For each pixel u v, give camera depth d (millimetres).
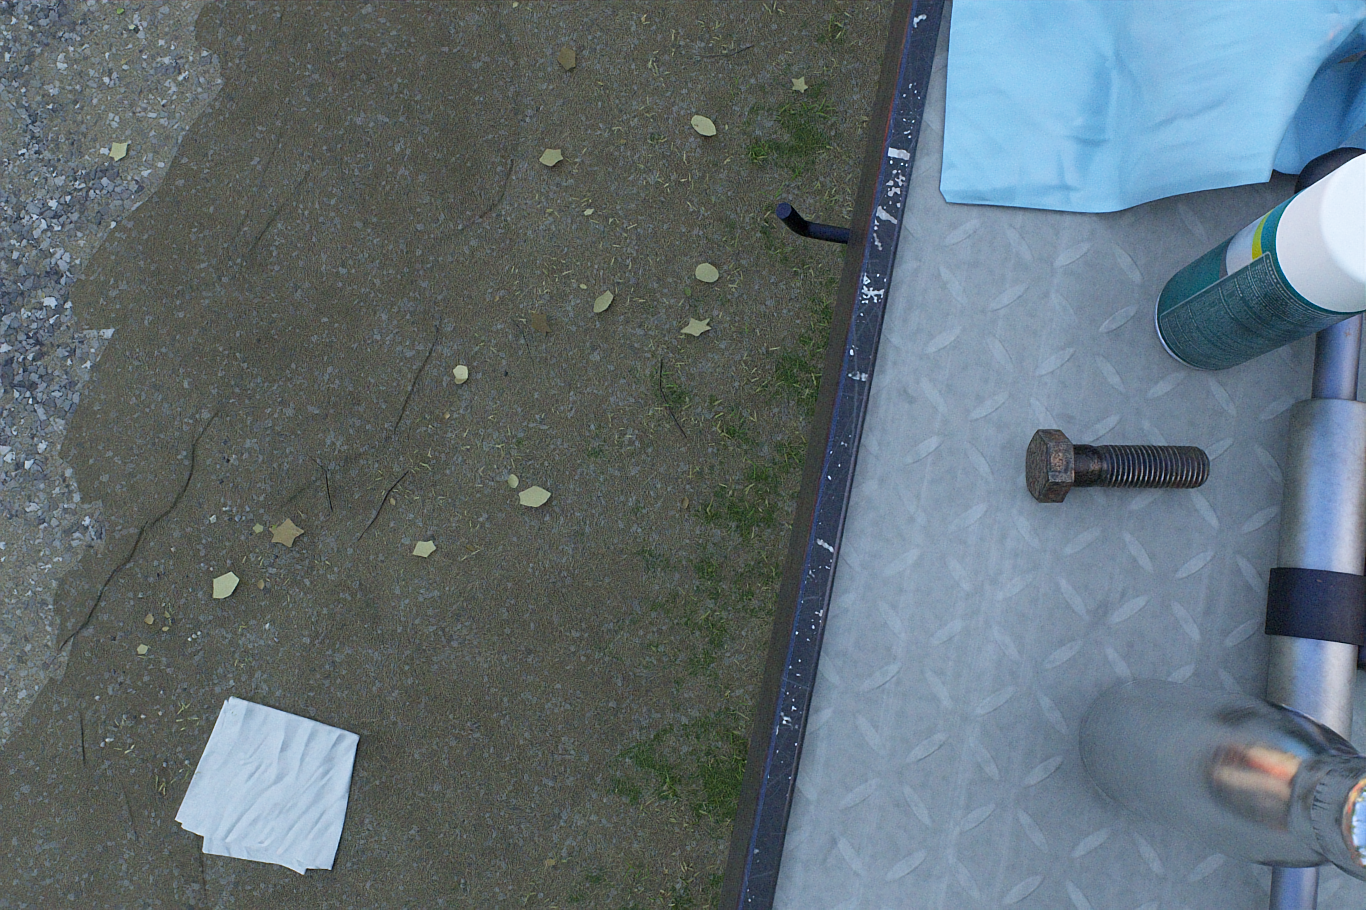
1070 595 683
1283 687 645
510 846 1620
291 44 1736
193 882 1614
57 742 1633
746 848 660
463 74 1733
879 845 668
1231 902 665
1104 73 698
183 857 1617
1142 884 666
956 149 703
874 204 695
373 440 1677
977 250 704
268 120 1724
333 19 1741
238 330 1693
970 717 676
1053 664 679
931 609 682
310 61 1734
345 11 1742
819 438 721
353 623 1651
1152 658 679
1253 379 696
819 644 669
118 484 1668
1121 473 665
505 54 1736
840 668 678
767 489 1668
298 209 1711
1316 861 472
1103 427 693
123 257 1704
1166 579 684
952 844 668
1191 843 668
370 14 1742
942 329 699
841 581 683
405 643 1648
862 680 678
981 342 698
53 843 1619
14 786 1627
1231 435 692
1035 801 671
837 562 676
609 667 1645
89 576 1655
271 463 1673
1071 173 700
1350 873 433
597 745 1634
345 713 1638
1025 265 703
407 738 1635
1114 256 703
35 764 1630
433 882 1615
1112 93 698
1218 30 636
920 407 694
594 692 1642
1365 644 644
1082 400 694
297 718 1629
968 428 693
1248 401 695
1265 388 695
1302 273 540
